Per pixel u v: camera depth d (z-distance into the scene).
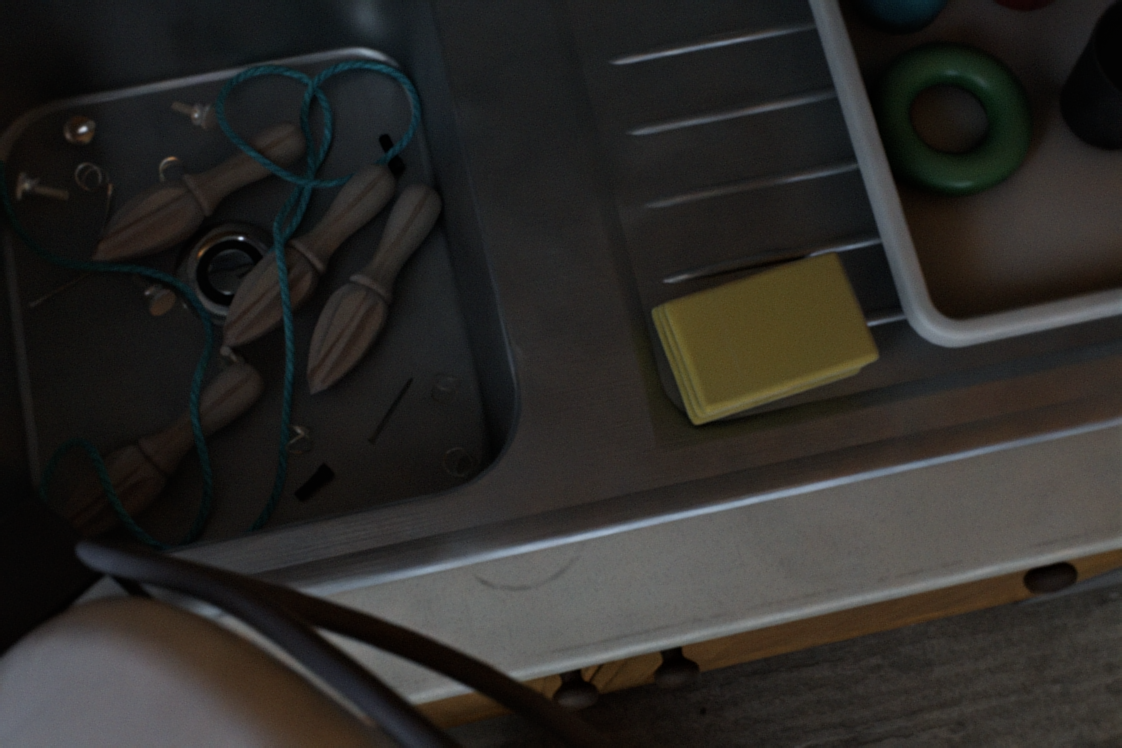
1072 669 1.626
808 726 1.602
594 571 0.733
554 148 0.796
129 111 0.974
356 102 0.980
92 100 0.975
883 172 0.755
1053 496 0.749
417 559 0.729
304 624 0.209
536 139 0.798
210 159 0.966
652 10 0.829
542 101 0.804
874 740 1.599
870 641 1.630
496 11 0.819
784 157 0.805
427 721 0.191
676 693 1.608
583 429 0.751
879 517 0.744
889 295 0.783
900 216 0.748
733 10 0.830
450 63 0.810
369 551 0.731
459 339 0.934
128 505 0.870
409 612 0.725
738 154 0.805
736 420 0.760
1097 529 0.745
